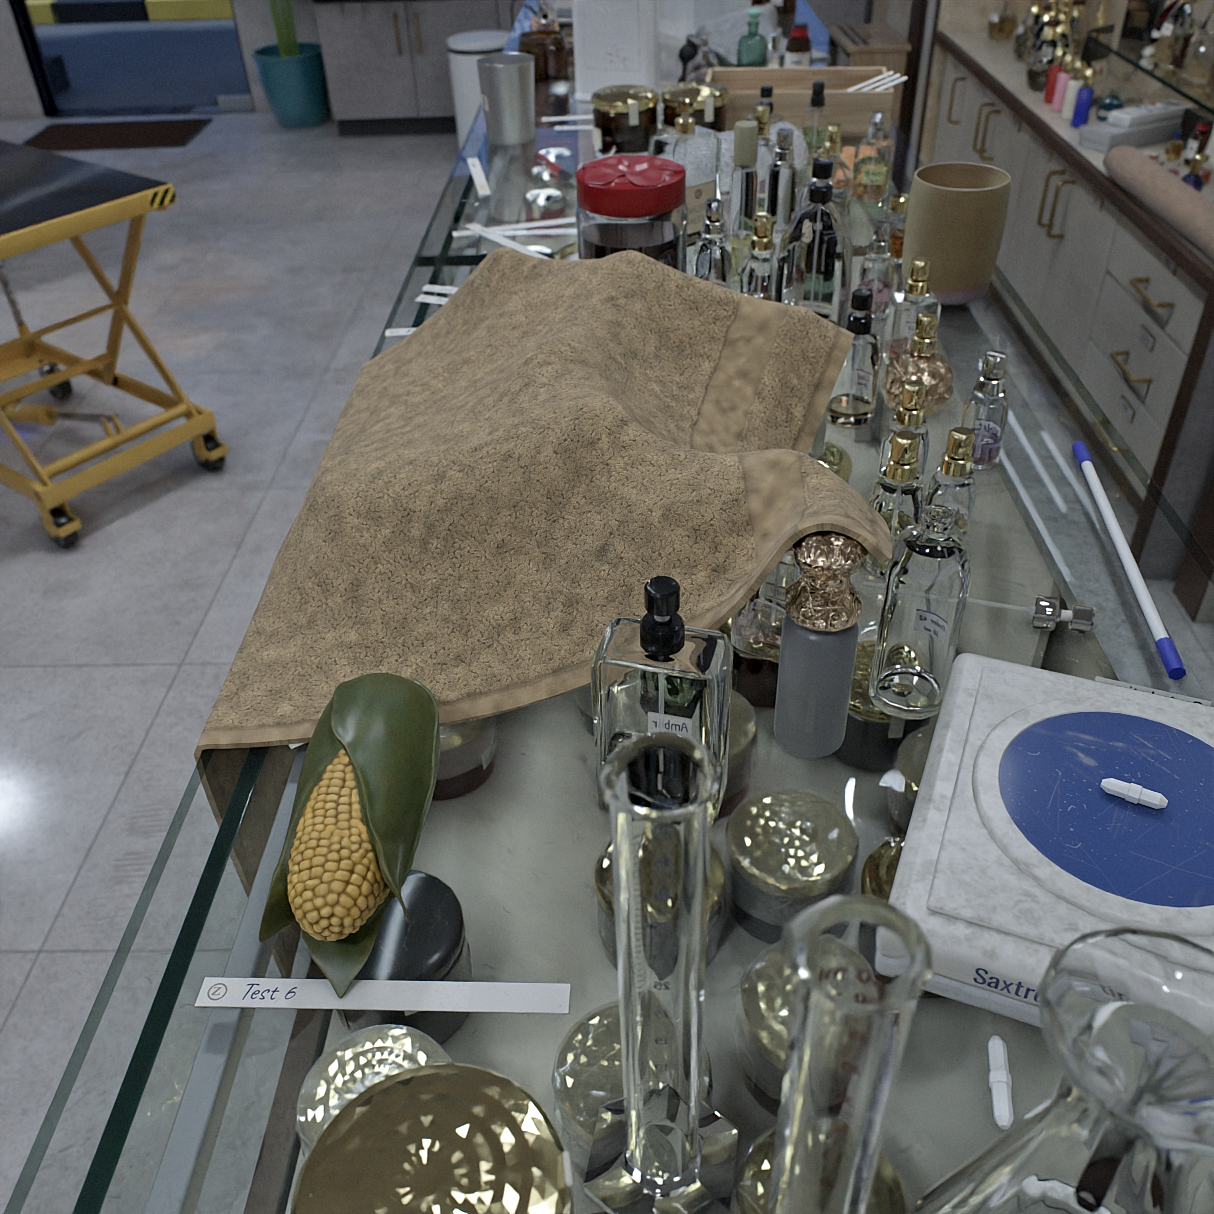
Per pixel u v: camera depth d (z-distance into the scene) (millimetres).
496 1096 339
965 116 3251
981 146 2986
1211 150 2197
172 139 4804
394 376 848
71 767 1782
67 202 2059
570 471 560
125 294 2364
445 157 4477
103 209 2046
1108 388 2289
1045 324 2637
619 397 625
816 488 526
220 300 3338
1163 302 2005
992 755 477
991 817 449
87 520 2373
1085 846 437
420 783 485
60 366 2998
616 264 710
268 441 2627
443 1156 323
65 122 5123
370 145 4653
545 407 588
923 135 3582
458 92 4276
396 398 708
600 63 1561
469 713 562
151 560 2244
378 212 3951
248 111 5170
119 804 1715
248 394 2829
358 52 4521
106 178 2176
